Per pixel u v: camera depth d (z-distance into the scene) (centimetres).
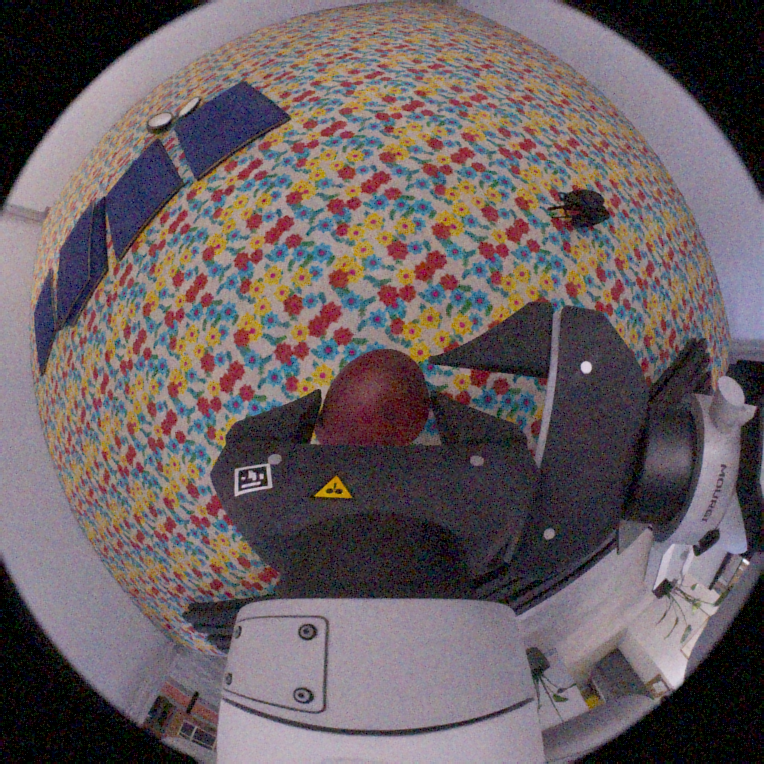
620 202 22.4
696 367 21.1
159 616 27.8
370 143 22.0
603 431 10.0
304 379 24.1
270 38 17.5
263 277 23.2
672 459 6.7
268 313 23.5
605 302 23.7
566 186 22.4
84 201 20.3
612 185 22.2
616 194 22.3
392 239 23.1
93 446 24.5
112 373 23.7
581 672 153.6
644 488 7.4
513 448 11.7
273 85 20.3
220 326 23.6
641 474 7.7
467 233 23.1
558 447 11.3
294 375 24.0
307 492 9.1
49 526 16.3
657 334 24.0
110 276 22.5
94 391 23.9
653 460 7.3
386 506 8.7
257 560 25.7
